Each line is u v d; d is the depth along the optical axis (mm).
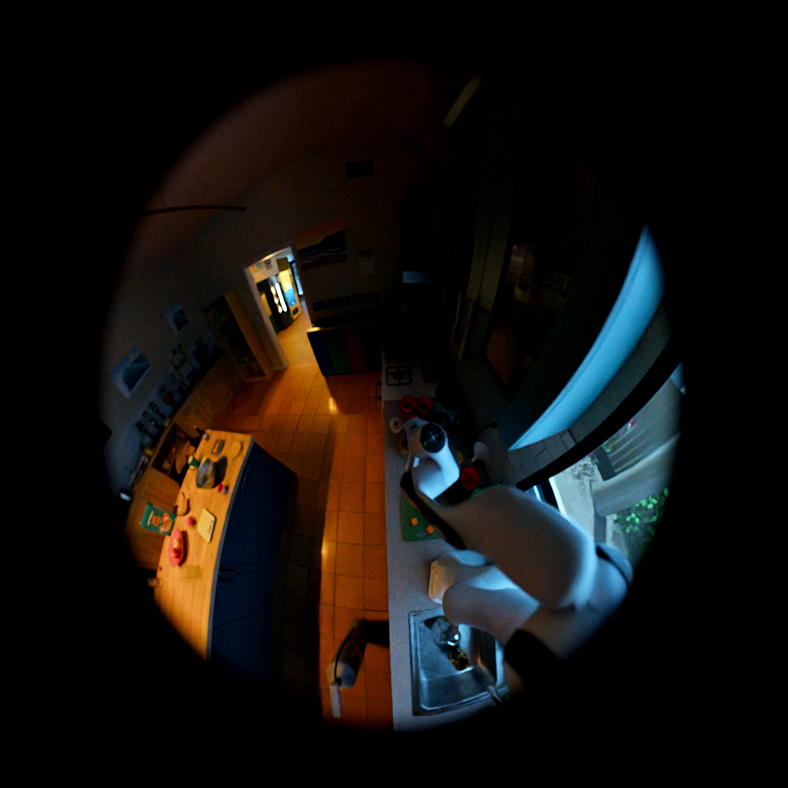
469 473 710
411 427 494
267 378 2824
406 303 1975
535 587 52
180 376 1353
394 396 1136
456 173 239
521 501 129
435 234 679
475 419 875
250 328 2182
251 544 677
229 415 2197
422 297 1983
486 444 742
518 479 465
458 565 349
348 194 1198
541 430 213
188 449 1038
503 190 135
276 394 2515
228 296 1545
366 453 1767
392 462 811
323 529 1200
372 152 840
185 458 925
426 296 1779
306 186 1024
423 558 488
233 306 1693
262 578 616
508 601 111
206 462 643
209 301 1643
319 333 2102
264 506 961
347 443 1861
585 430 205
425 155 785
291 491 1434
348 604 738
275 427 2029
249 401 2433
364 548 1099
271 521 982
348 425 2037
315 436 1933
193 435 1386
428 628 328
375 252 1763
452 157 215
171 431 1081
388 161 930
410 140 718
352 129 521
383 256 1806
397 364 1314
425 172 935
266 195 939
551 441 324
